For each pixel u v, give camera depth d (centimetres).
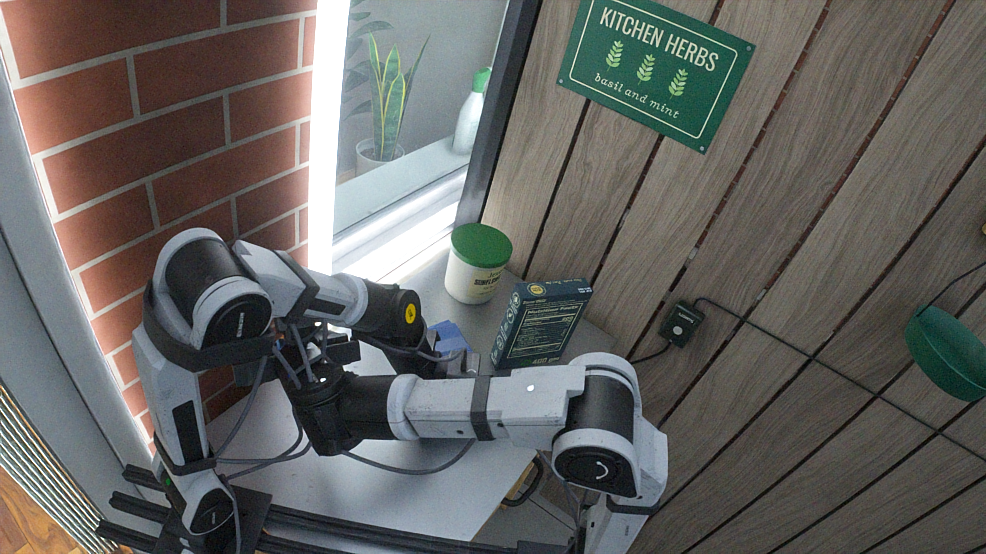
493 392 41.6
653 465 41.0
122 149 46.5
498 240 104.0
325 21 60.6
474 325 102.6
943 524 86.1
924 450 83.0
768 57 71.9
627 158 93.3
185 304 37.4
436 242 122.5
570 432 37.3
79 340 53.2
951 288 69.7
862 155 70.3
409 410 42.8
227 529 58.0
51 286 46.8
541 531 157.0
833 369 87.7
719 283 94.3
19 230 40.8
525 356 95.5
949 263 68.4
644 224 97.6
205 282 37.0
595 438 36.1
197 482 48.2
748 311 95.6
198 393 42.2
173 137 51.2
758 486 110.2
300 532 66.3
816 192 76.9
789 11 66.9
